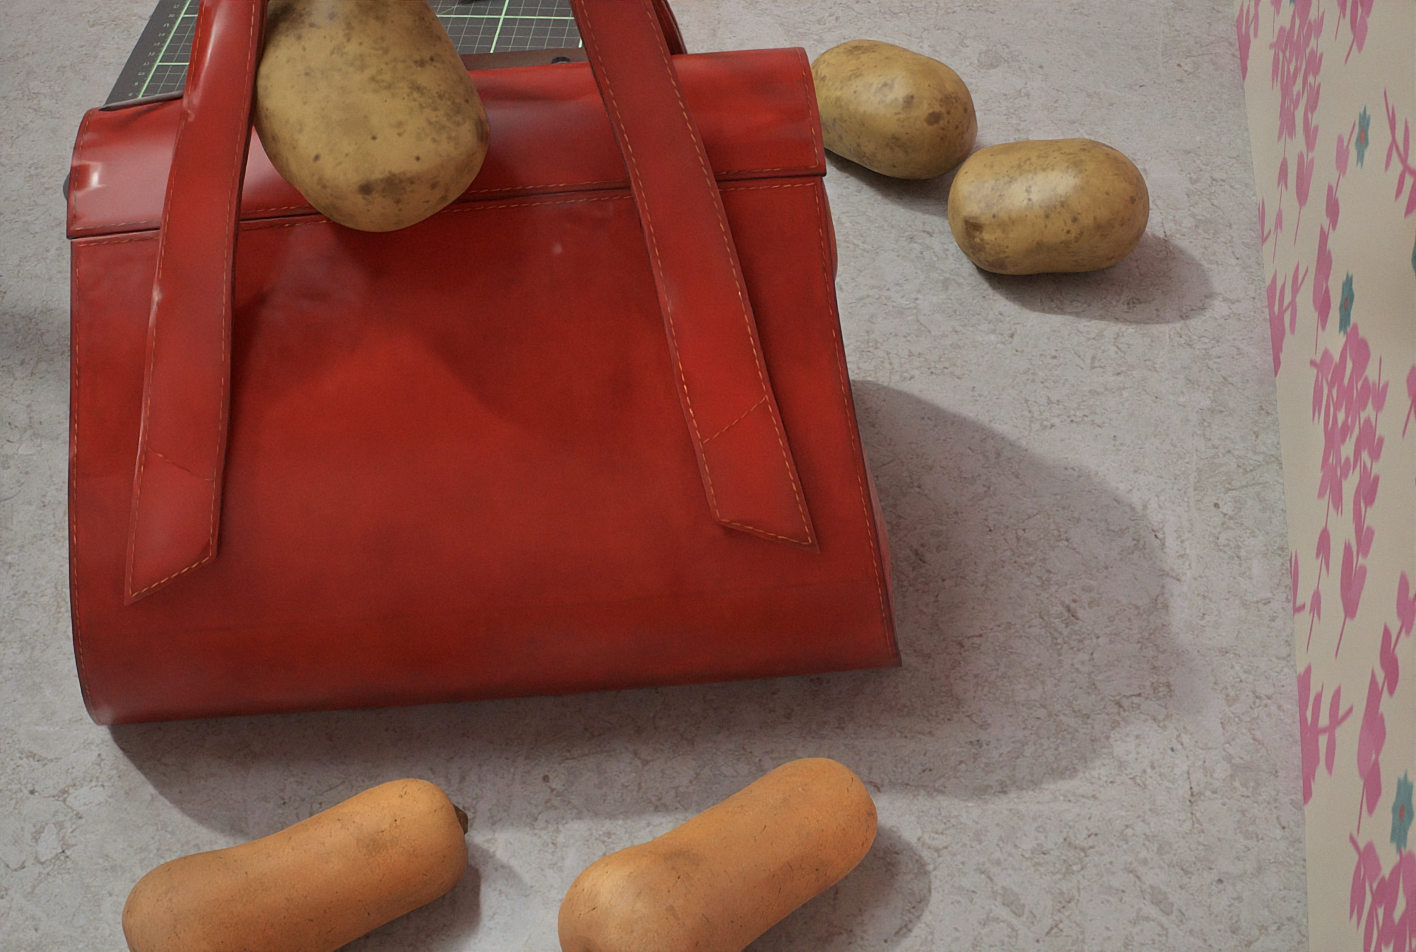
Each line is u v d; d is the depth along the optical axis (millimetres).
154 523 656
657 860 630
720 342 659
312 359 662
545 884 703
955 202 898
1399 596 606
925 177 956
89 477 658
